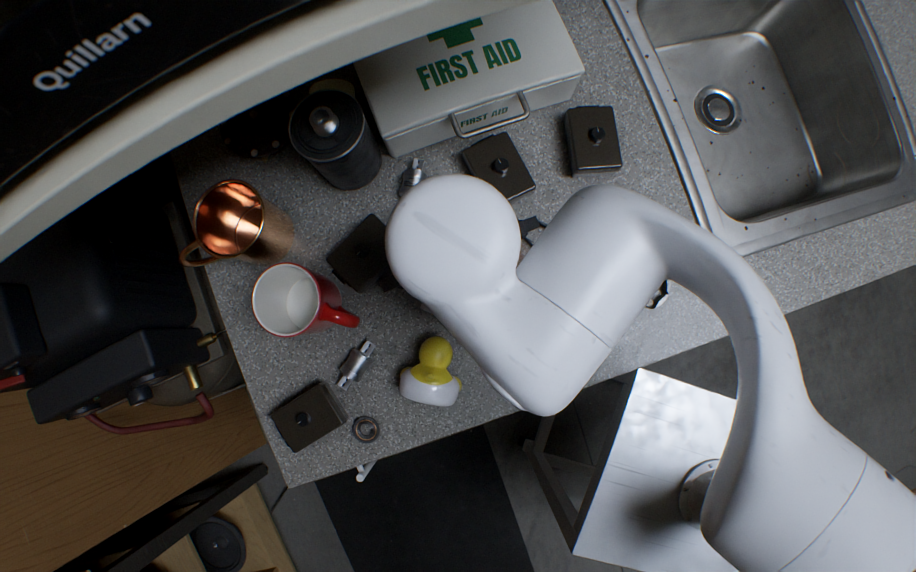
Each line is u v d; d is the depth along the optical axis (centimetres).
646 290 24.0
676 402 69.8
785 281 53.0
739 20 59.3
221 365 79.6
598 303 23.5
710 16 57.2
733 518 18.2
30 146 11.4
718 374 143.7
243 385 96.0
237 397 145.6
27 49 8.1
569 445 149.8
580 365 24.9
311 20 12.6
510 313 24.5
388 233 23.9
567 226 23.9
